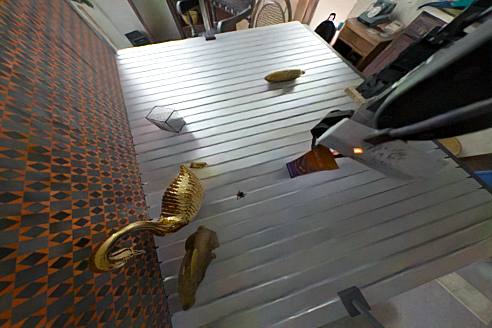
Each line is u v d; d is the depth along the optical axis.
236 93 0.508
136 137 0.440
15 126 0.194
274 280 0.307
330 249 0.328
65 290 0.169
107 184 0.286
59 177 0.215
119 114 0.432
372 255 0.323
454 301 0.945
